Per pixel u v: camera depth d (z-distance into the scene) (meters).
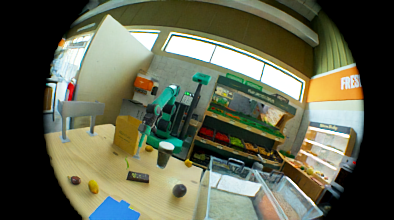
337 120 1.247
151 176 0.477
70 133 0.378
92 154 0.383
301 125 2.403
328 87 1.603
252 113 2.517
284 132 2.516
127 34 1.589
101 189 0.256
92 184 0.218
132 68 2.199
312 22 2.034
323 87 1.780
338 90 1.276
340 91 1.214
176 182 0.509
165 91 0.687
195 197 0.446
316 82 2.062
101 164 0.369
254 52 2.509
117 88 1.989
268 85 2.517
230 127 2.621
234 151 1.995
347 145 0.714
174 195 0.396
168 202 0.363
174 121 1.034
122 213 0.161
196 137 2.047
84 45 2.988
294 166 1.557
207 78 0.957
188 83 2.686
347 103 1.013
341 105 1.182
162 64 2.726
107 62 1.481
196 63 2.650
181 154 2.307
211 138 2.026
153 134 0.895
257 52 2.501
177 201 0.386
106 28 1.091
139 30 2.791
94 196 0.208
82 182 0.217
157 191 0.400
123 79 2.066
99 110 0.510
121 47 1.627
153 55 2.728
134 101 2.305
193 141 2.046
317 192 0.825
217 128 2.648
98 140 0.510
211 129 2.661
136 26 2.765
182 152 2.419
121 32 1.432
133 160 0.529
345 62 1.005
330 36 1.342
